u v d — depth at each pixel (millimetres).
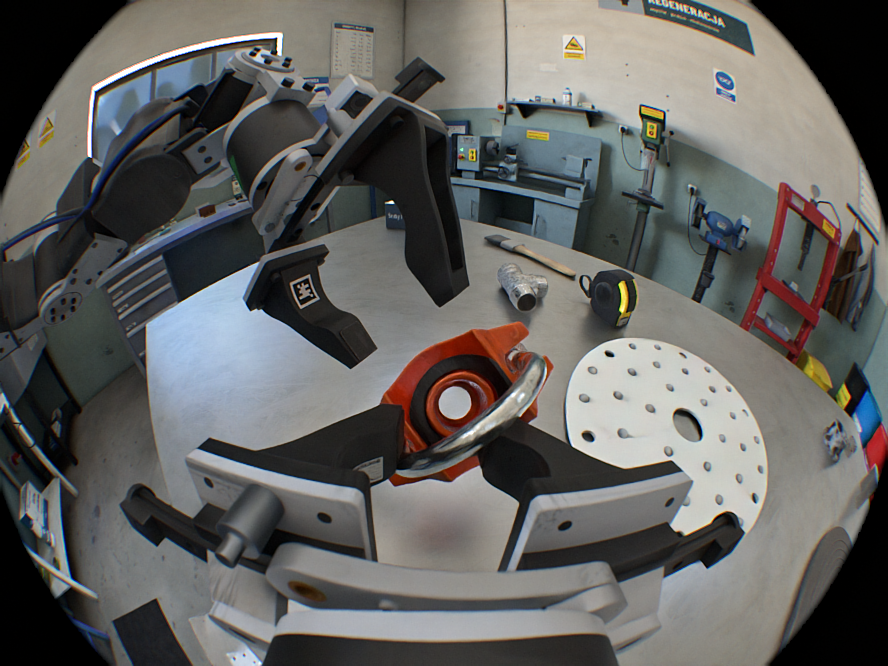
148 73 582
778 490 128
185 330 371
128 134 69
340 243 630
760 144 725
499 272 438
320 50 1599
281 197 117
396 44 2069
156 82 723
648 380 281
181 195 121
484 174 2601
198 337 356
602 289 379
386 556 164
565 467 74
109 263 112
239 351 332
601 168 1871
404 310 402
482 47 1760
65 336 837
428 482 213
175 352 326
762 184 900
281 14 1035
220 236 1930
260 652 83
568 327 374
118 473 814
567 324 380
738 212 1198
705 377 278
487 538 175
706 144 1127
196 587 557
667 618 90
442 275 112
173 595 468
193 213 1633
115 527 556
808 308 762
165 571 542
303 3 1067
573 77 1523
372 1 1468
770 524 104
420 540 175
